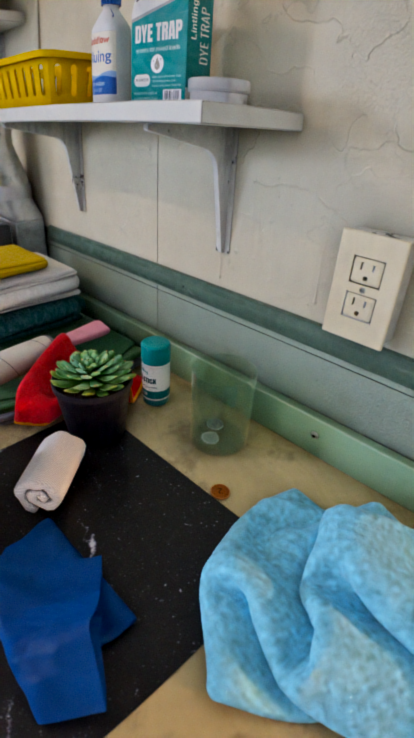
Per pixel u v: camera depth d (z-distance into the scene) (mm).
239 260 560
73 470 465
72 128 696
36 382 574
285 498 469
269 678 310
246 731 285
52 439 483
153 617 362
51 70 504
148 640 343
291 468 540
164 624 357
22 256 713
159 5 391
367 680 288
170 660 330
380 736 267
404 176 382
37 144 818
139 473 516
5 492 476
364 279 412
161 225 643
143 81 442
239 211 532
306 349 533
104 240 765
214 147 482
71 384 520
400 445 484
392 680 289
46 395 568
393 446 491
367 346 432
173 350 702
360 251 402
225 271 584
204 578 372
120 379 519
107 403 510
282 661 310
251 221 524
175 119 351
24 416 553
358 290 417
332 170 429
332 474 534
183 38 390
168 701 302
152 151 602
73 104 441
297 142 445
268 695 299
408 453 480
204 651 339
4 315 687
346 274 420
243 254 551
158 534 441
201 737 280
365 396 496
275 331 552
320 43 387
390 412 479
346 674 290
